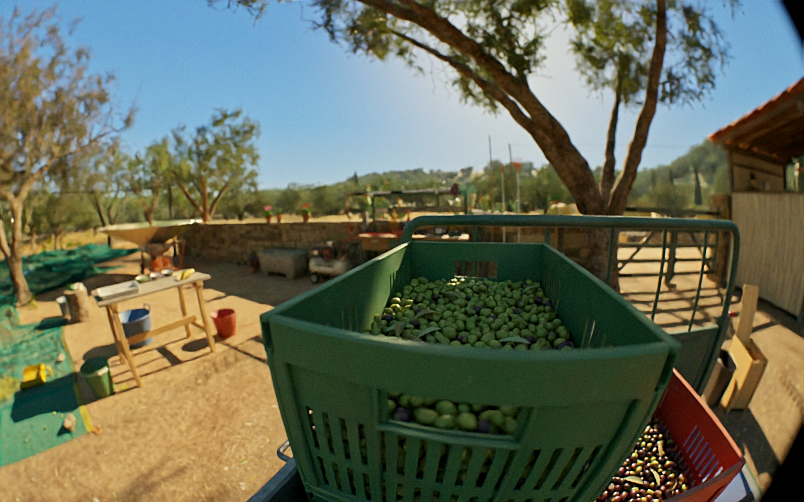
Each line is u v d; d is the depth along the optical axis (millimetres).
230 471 888
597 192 2389
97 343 1720
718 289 1697
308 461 240
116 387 1231
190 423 1167
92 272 4497
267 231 5638
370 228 4575
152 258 4592
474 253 627
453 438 169
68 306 1905
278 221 5512
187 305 3240
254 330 2664
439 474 198
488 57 2254
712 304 1472
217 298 3636
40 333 1366
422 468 200
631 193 22751
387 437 199
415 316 418
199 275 2158
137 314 2156
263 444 1139
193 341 2257
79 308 2017
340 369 197
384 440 211
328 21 2664
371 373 186
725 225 303
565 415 136
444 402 216
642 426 98
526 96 2309
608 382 116
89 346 1611
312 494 265
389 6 2270
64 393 852
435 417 198
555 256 446
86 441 616
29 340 1126
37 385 706
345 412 213
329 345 198
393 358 177
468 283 599
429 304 484
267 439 1183
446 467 178
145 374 1526
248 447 1093
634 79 2140
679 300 1970
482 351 156
